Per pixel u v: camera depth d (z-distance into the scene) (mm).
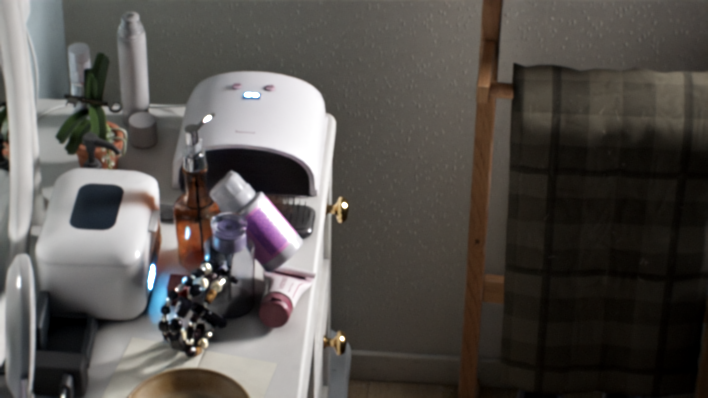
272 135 2530
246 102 2582
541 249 2826
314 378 2607
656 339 2915
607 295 2878
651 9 2936
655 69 2999
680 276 2842
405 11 2966
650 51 2980
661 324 2897
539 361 2950
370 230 3221
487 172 2952
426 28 2981
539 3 2942
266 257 2375
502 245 3222
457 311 3312
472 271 3069
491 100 2874
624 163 2730
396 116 3082
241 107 2574
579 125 2695
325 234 2775
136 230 2331
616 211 2788
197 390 2258
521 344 2943
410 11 2965
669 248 2813
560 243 2817
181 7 2986
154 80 3070
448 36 2987
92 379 2280
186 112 2616
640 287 2860
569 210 2782
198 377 2259
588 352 2942
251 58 3034
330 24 2988
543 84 2709
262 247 2370
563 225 2798
